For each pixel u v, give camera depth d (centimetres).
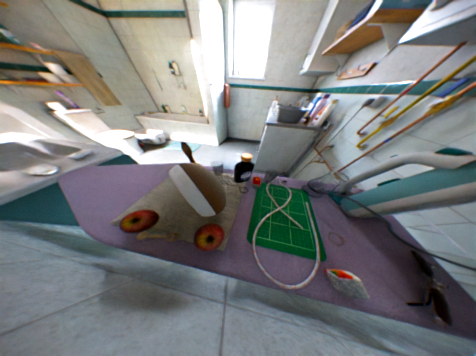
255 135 260.3
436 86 36.6
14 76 101.0
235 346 9.0
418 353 13.2
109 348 7.0
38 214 35.5
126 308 10.4
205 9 101.0
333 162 80.0
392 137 44.9
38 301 9.1
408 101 46.6
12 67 102.7
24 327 7.2
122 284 13.8
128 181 33.9
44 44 113.8
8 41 95.2
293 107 113.9
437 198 16.7
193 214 26.2
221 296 16.2
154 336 8.4
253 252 20.7
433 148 36.5
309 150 121.4
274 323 12.9
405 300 17.1
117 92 176.8
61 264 15.3
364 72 73.2
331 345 11.4
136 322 9.2
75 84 128.1
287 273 18.8
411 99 45.8
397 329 18.0
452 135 33.6
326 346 11.2
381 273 19.5
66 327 7.7
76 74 131.5
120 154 52.2
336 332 13.7
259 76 179.3
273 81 170.4
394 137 44.7
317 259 20.2
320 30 108.3
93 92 148.0
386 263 20.8
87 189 30.6
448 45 36.3
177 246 21.0
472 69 33.8
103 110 162.8
